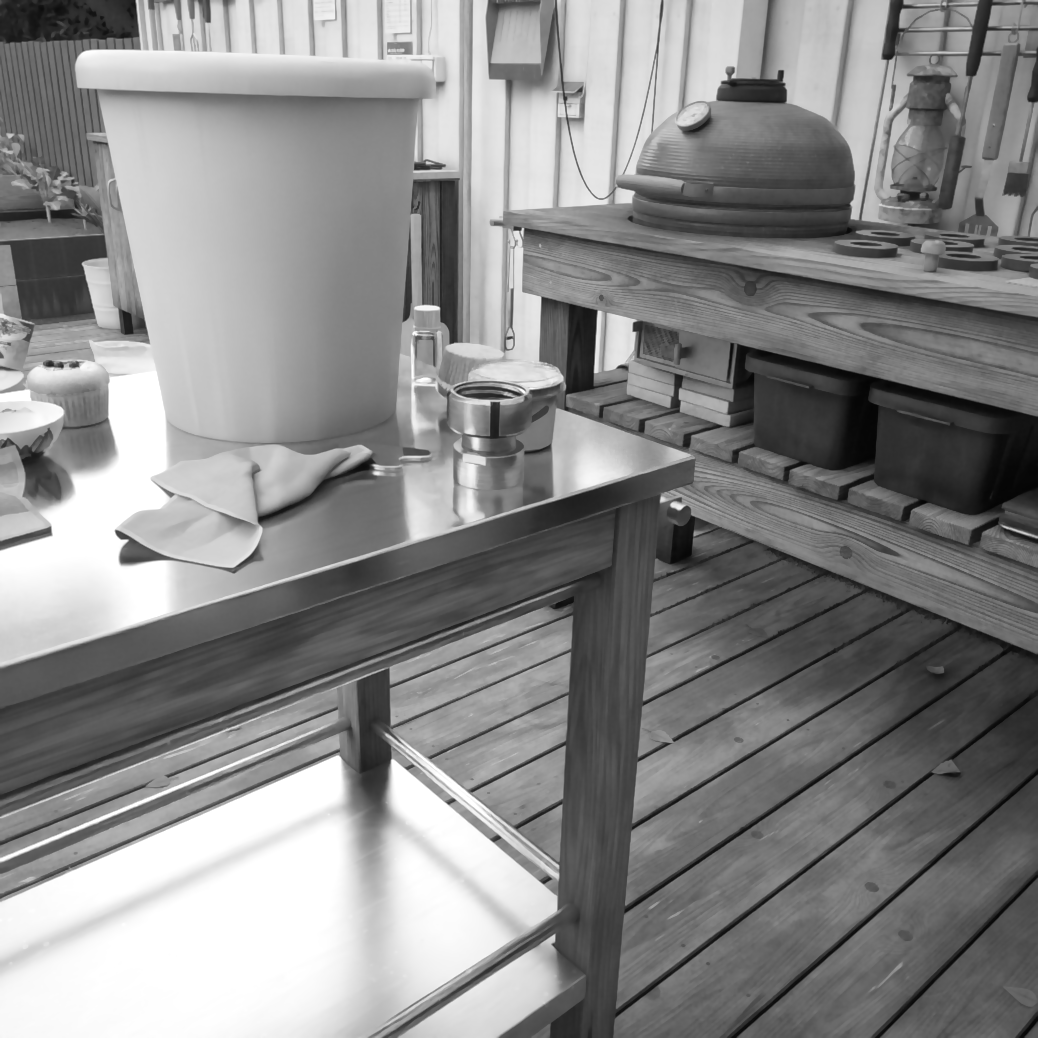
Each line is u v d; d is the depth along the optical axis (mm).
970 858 1662
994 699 2110
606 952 1145
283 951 1149
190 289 871
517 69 3028
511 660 2196
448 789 1309
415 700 2042
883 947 1482
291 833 1330
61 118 6090
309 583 689
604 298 2013
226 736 1910
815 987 1411
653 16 2678
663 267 1881
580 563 911
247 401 910
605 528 918
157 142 820
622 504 884
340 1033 1052
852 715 2039
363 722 1425
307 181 835
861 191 2376
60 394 932
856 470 1806
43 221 5997
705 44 2603
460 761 1860
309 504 798
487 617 875
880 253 1653
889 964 1453
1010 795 1827
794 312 1692
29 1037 1036
